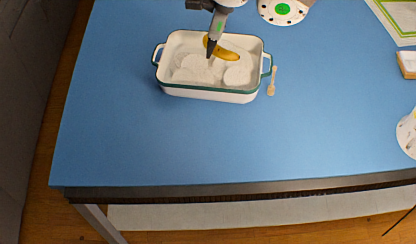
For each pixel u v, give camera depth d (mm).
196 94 1007
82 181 896
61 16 2092
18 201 1477
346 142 936
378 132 949
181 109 1018
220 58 950
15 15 1502
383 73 1075
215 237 1540
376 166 889
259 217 1348
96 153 944
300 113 996
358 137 943
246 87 1011
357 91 1035
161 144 954
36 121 1743
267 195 890
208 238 1539
